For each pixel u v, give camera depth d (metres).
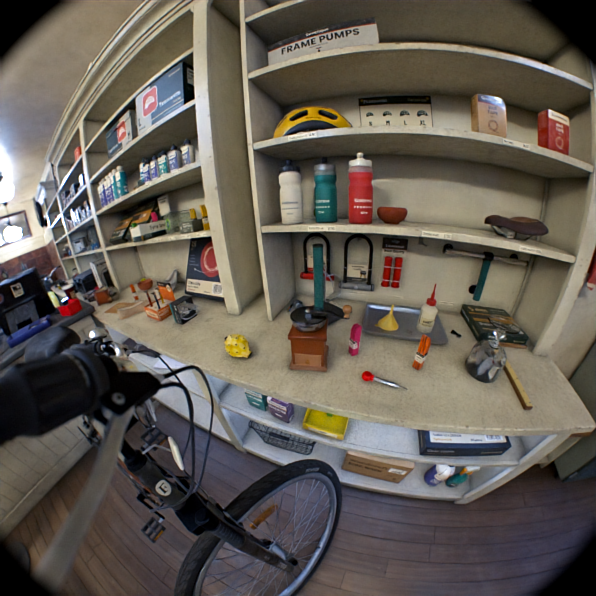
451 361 0.518
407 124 0.521
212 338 0.726
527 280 0.555
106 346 0.366
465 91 0.352
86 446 0.840
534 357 0.439
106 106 0.698
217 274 0.962
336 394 0.478
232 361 0.610
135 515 0.589
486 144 0.313
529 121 0.310
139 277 1.485
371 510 0.677
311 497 0.775
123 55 0.407
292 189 0.576
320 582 0.407
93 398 0.085
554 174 0.307
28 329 0.634
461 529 0.466
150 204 1.041
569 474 0.338
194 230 0.773
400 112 0.507
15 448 0.404
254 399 0.719
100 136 0.726
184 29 0.381
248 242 0.898
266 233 0.685
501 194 0.490
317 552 0.499
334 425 0.658
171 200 1.052
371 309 0.834
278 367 0.579
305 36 0.334
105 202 0.946
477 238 0.416
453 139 0.346
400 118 0.519
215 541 0.264
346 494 0.771
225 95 0.553
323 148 0.563
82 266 1.696
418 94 0.448
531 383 0.363
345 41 0.312
